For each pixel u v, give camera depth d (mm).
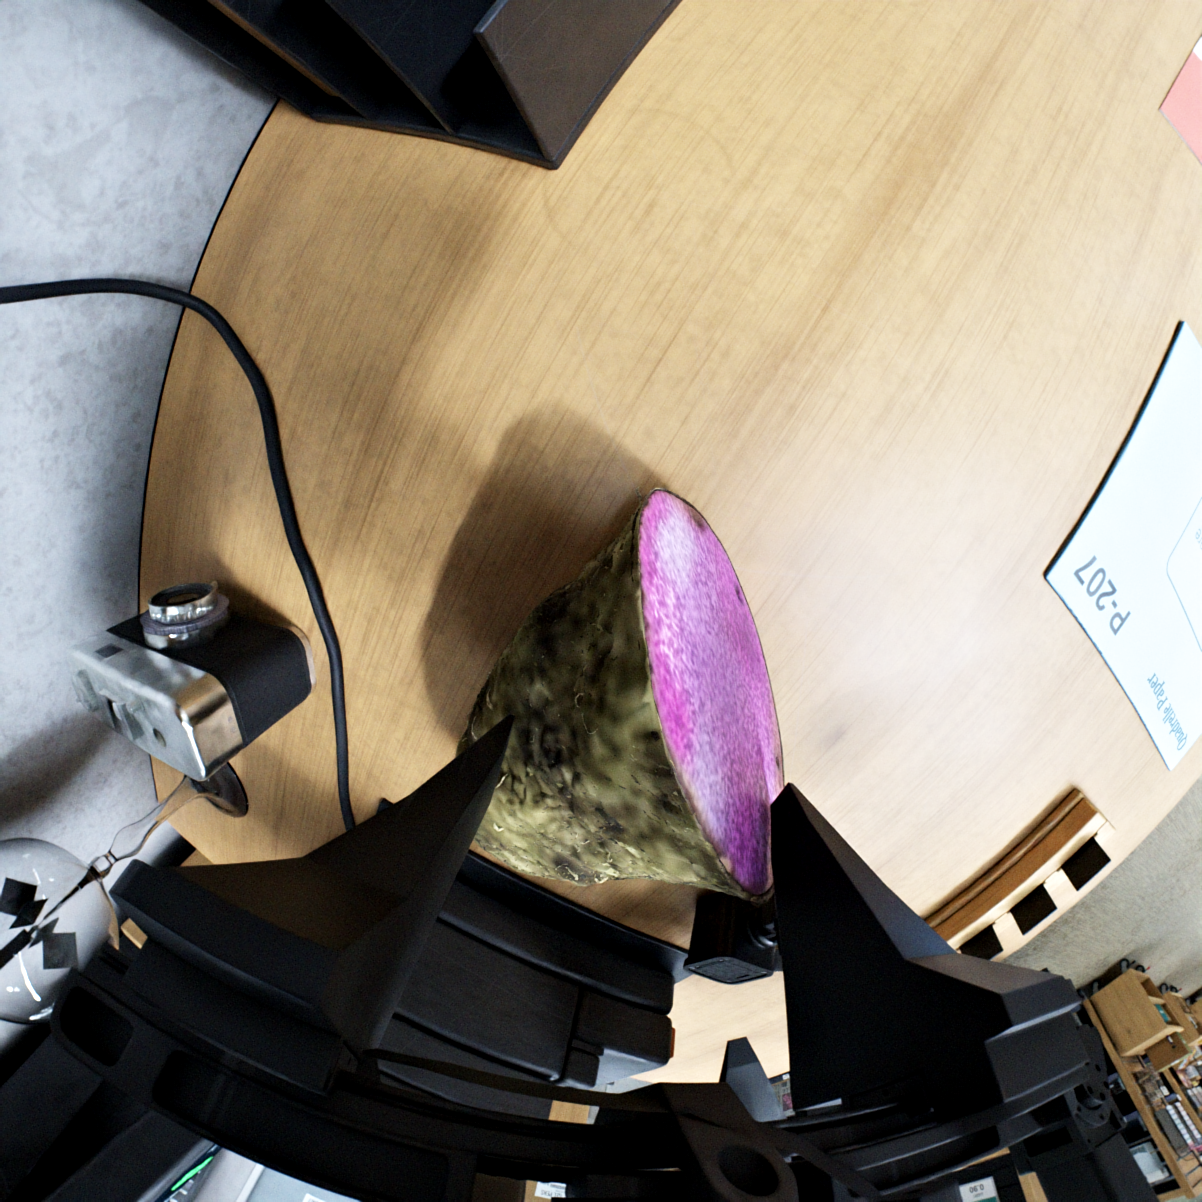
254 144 125
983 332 111
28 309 75
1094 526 120
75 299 92
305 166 121
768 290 122
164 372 158
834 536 144
